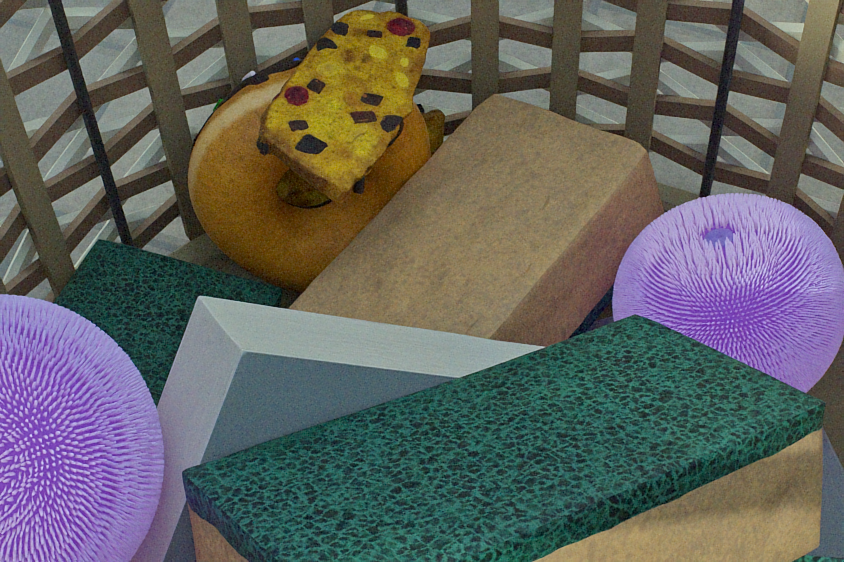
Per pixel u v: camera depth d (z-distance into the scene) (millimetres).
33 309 380
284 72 577
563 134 583
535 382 414
